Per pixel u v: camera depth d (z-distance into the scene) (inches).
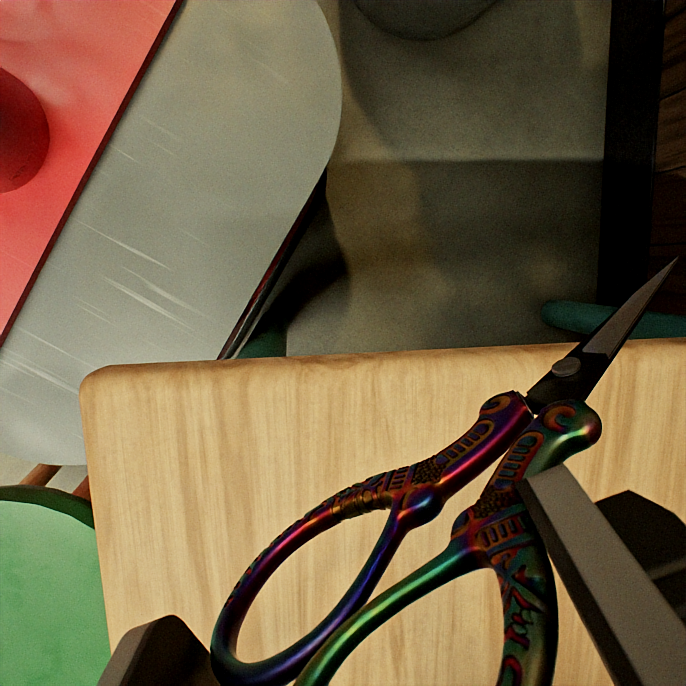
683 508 7.39
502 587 2.16
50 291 14.19
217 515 6.64
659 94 22.94
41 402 14.67
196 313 14.72
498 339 28.22
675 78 21.93
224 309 14.79
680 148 21.84
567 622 7.50
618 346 3.46
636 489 7.25
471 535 2.52
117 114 13.36
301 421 6.55
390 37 25.01
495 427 3.23
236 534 6.71
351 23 24.71
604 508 2.03
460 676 7.46
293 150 14.26
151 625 2.64
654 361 6.96
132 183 13.95
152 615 6.78
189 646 2.78
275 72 13.86
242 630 6.96
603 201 27.30
